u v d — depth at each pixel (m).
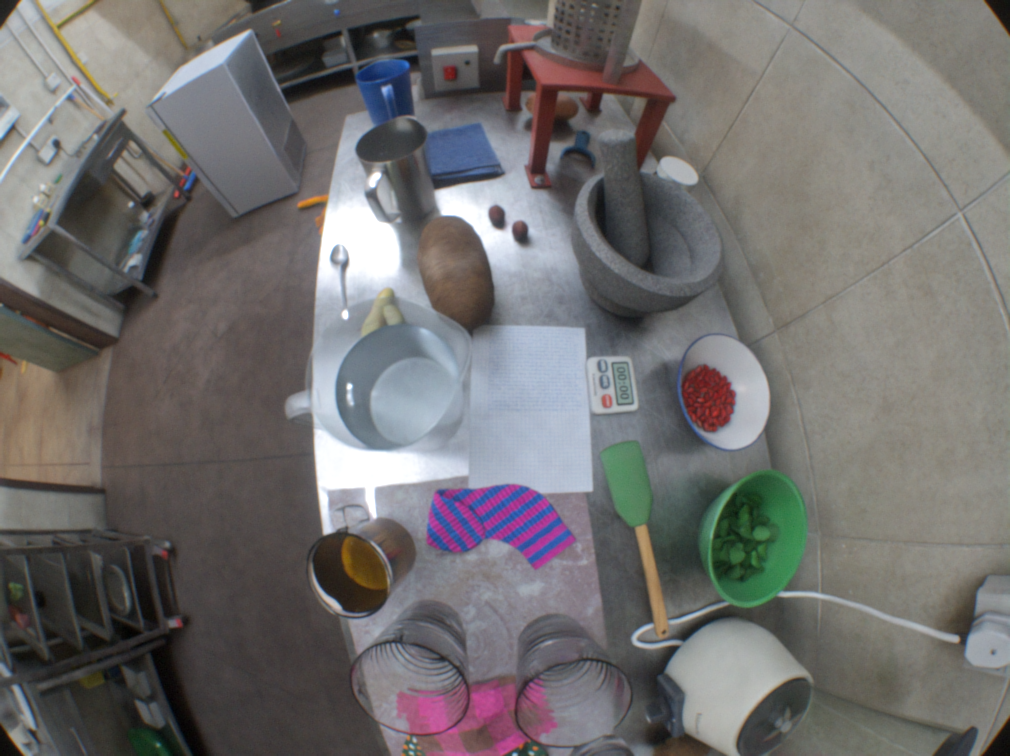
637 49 0.478
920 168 0.119
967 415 0.116
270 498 1.089
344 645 0.947
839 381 0.282
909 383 0.185
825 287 0.284
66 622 0.355
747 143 0.336
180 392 1.183
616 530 0.370
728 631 0.287
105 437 1.086
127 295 1.316
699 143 0.434
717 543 0.343
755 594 0.289
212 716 0.734
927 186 0.119
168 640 0.814
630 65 0.348
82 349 1.070
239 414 1.172
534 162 0.481
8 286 0.435
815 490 0.322
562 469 0.387
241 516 1.059
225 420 1.162
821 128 0.213
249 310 1.301
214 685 0.802
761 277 0.392
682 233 0.387
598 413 0.392
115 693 0.479
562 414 0.406
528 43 0.359
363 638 0.321
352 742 0.802
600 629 0.333
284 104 1.261
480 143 0.516
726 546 0.350
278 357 1.244
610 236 0.381
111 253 1.142
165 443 1.113
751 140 0.326
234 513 1.060
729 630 0.288
